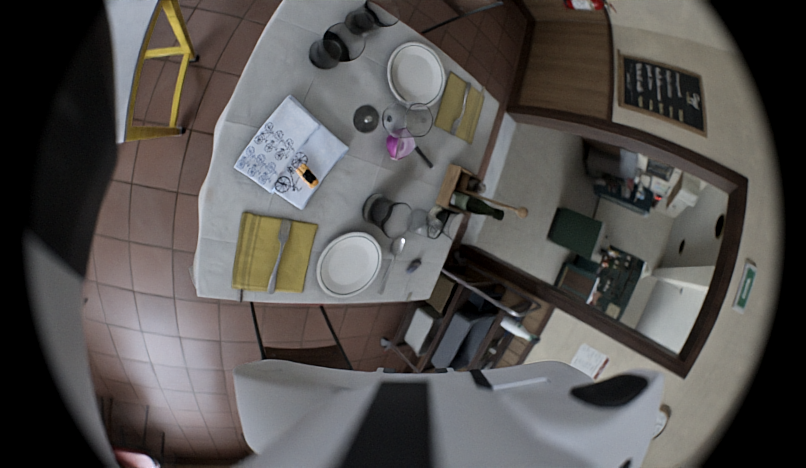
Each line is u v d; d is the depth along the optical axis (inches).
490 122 34.34
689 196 93.59
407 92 24.40
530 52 75.00
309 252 24.40
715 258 50.52
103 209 21.60
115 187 23.02
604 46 50.71
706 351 21.10
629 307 207.45
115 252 25.32
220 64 30.22
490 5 24.95
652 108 40.94
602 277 244.18
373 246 28.48
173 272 36.72
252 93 15.95
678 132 34.88
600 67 53.85
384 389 2.08
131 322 29.37
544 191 126.66
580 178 173.41
